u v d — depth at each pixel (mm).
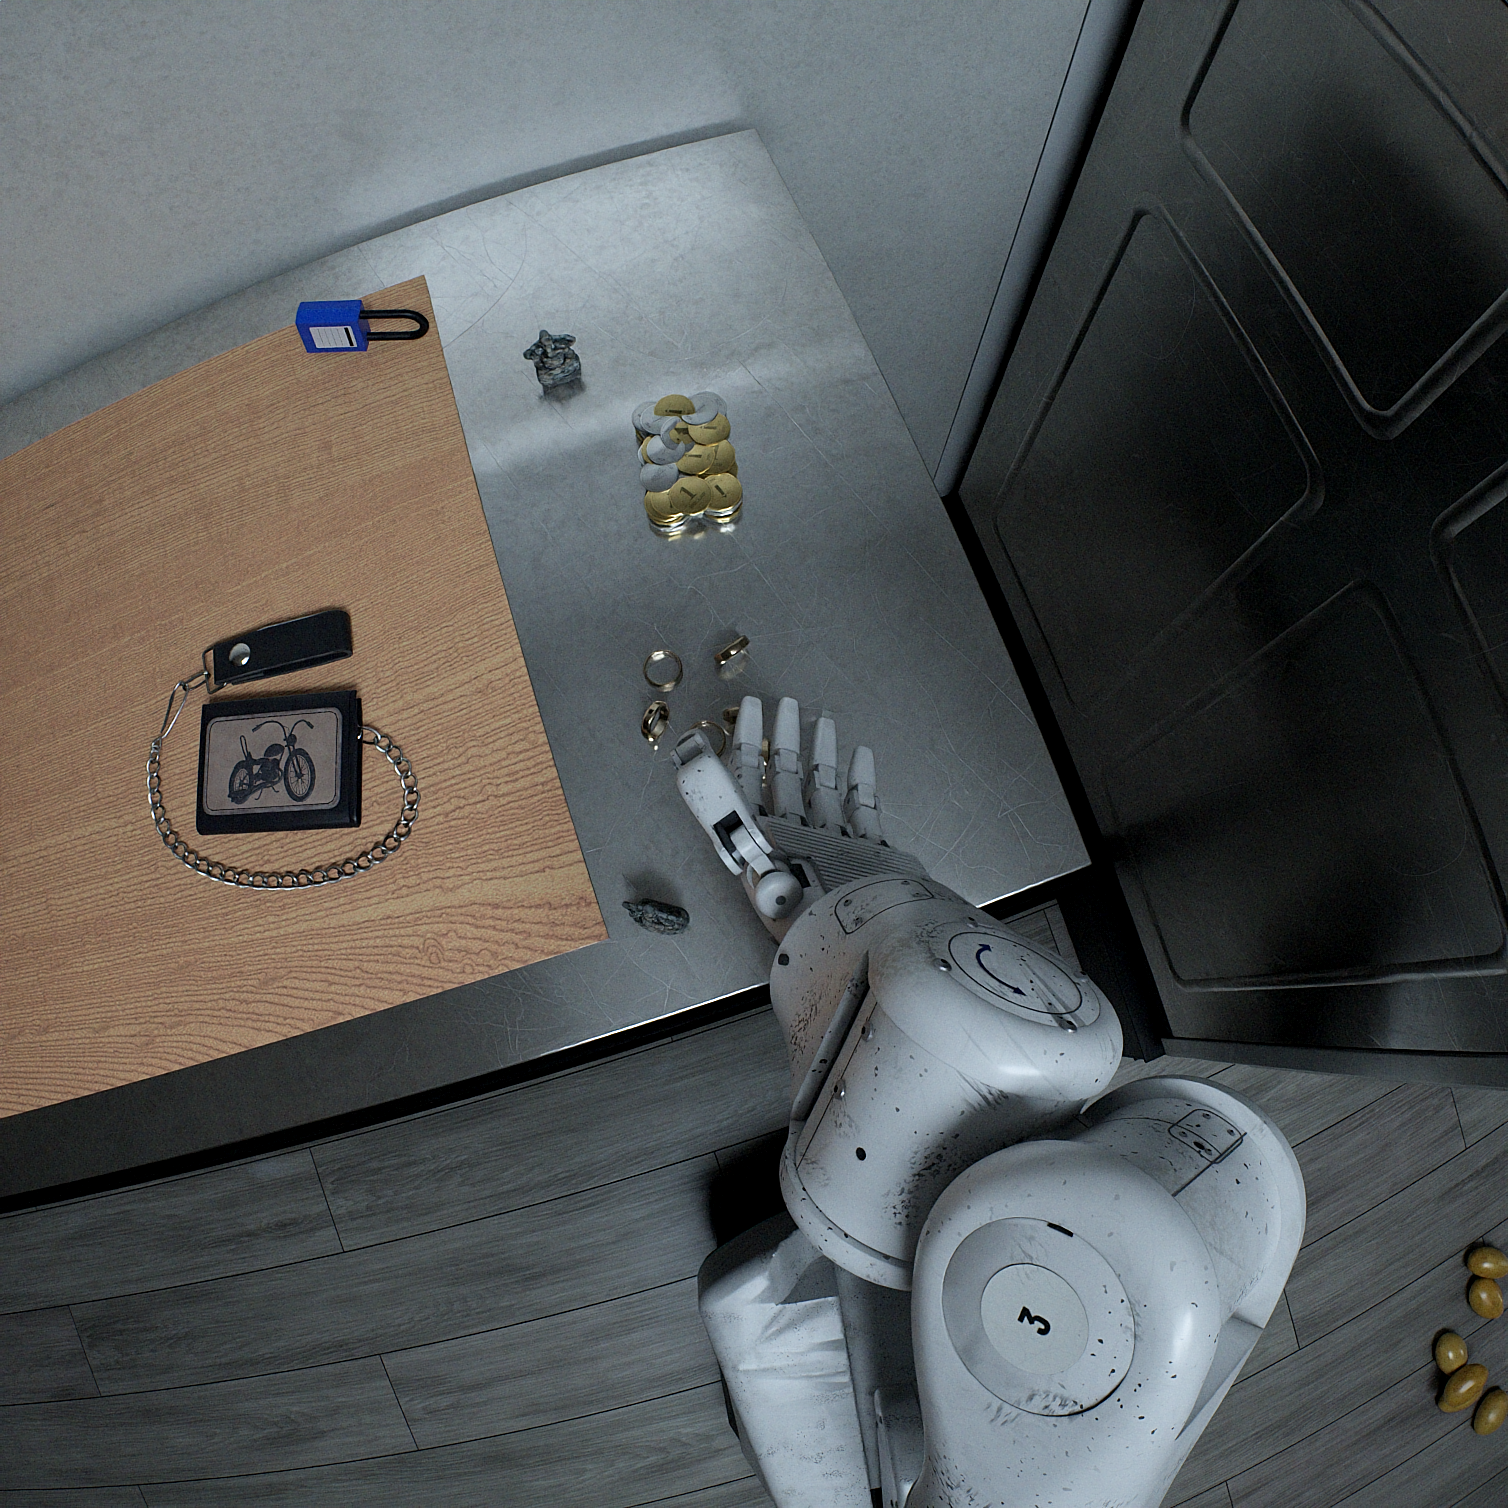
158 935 555
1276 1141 249
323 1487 1317
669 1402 1367
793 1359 1047
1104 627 1128
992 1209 223
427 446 627
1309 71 491
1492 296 439
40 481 629
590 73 603
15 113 436
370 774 577
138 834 569
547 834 569
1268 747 859
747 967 555
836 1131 278
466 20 525
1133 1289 195
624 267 662
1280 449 699
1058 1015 260
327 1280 1406
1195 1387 190
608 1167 1455
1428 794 648
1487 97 374
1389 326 533
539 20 544
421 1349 1382
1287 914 903
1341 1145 1442
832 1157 277
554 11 541
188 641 598
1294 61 499
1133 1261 196
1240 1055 1076
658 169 685
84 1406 1330
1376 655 667
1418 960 704
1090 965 1471
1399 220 483
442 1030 546
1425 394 523
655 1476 1336
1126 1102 284
